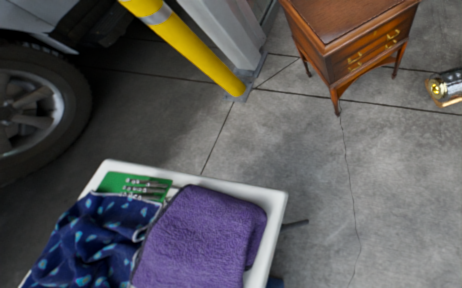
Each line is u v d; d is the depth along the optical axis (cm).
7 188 132.0
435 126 142.6
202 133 145.5
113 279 51.5
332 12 91.3
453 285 103.5
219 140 142.7
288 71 168.3
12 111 117.4
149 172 64.8
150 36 191.9
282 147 139.0
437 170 129.2
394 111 148.9
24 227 121.4
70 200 127.5
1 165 113.1
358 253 110.7
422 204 120.7
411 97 153.7
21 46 118.1
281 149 138.4
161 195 61.2
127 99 160.5
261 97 157.7
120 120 152.2
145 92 163.0
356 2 93.9
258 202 59.9
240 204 55.5
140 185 62.8
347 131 142.9
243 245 49.2
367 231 115.3
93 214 58.5
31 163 123.3
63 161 139.1
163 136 145.3
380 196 123.3
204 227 51.9
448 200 121.2
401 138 139.4
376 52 109.6
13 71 116.1
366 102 152.9
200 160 136.6
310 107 152.4
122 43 188.8
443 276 105.2
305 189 126.4
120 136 146.3
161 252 48.0
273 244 55.9
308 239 114.4
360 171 130.3
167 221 51.6
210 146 140.9
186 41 105.3
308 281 105.9
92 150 142.1
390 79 161.7
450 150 134.7
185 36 103.8
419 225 115.8
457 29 184.4
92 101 150.7
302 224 107.5
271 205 59.4
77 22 140.6
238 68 168.0
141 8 84.9
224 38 134.0
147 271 47.7
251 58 159.6
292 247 112.9
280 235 115.6
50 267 50.0
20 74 118.9
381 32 97.5
